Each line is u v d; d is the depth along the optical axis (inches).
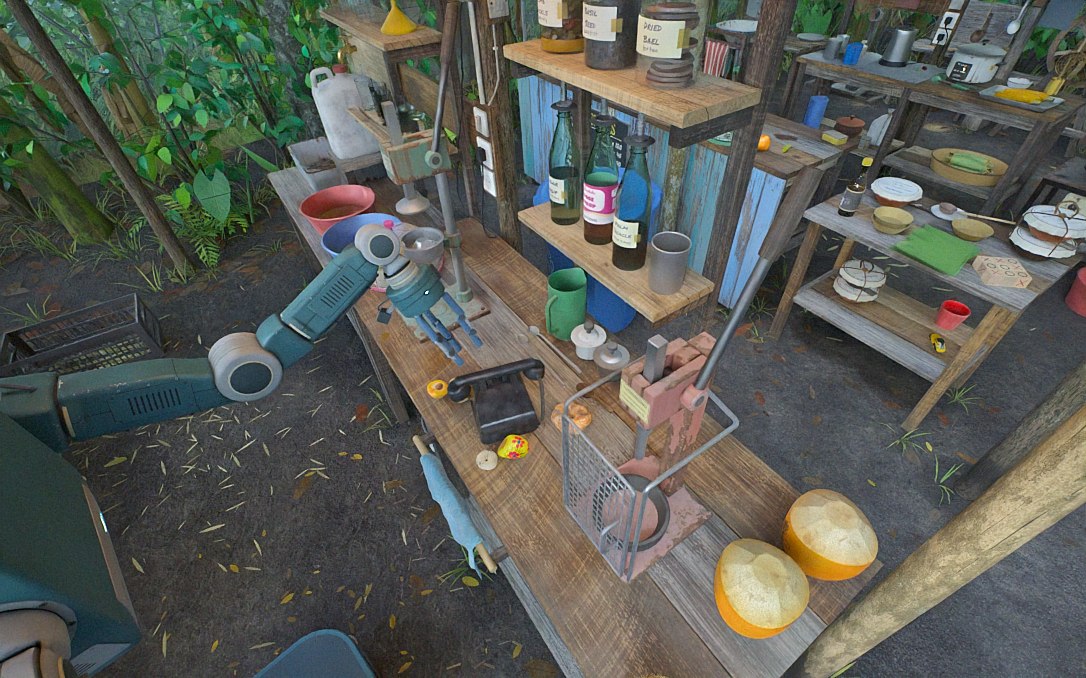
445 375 50.82
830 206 82.93
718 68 165.18
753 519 38.75
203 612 65.93
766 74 28.25
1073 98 110.93
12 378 26.90
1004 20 172.77
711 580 35.50
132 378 28.52
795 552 33.59
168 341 105.63
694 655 32.12
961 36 183.87
